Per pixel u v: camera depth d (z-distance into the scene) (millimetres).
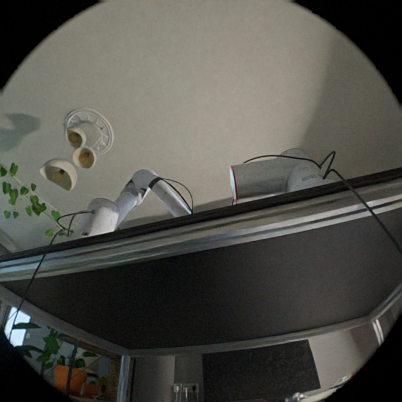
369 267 658
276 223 398
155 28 1473
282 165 548
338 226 486
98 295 721
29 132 2008
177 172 2465
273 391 1510
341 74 1707
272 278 660
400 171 395
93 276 620
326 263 612
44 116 1908
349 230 499
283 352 1719
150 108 1938
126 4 1316
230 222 435
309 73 1724
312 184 451
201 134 2143
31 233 3187
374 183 392
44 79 1659
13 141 2057
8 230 3126
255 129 2118
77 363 1242
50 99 1798
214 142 2210
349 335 1765
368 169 2485
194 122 2052
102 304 783
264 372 1643
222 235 419
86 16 1334
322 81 1768
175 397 1782
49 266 492
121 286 669
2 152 2134
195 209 2909
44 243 3382
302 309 905
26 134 2020
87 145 2106
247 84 1807
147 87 1802
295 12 1361
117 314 864
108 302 767
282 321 1019
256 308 851
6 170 1270
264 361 1709
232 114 2004
